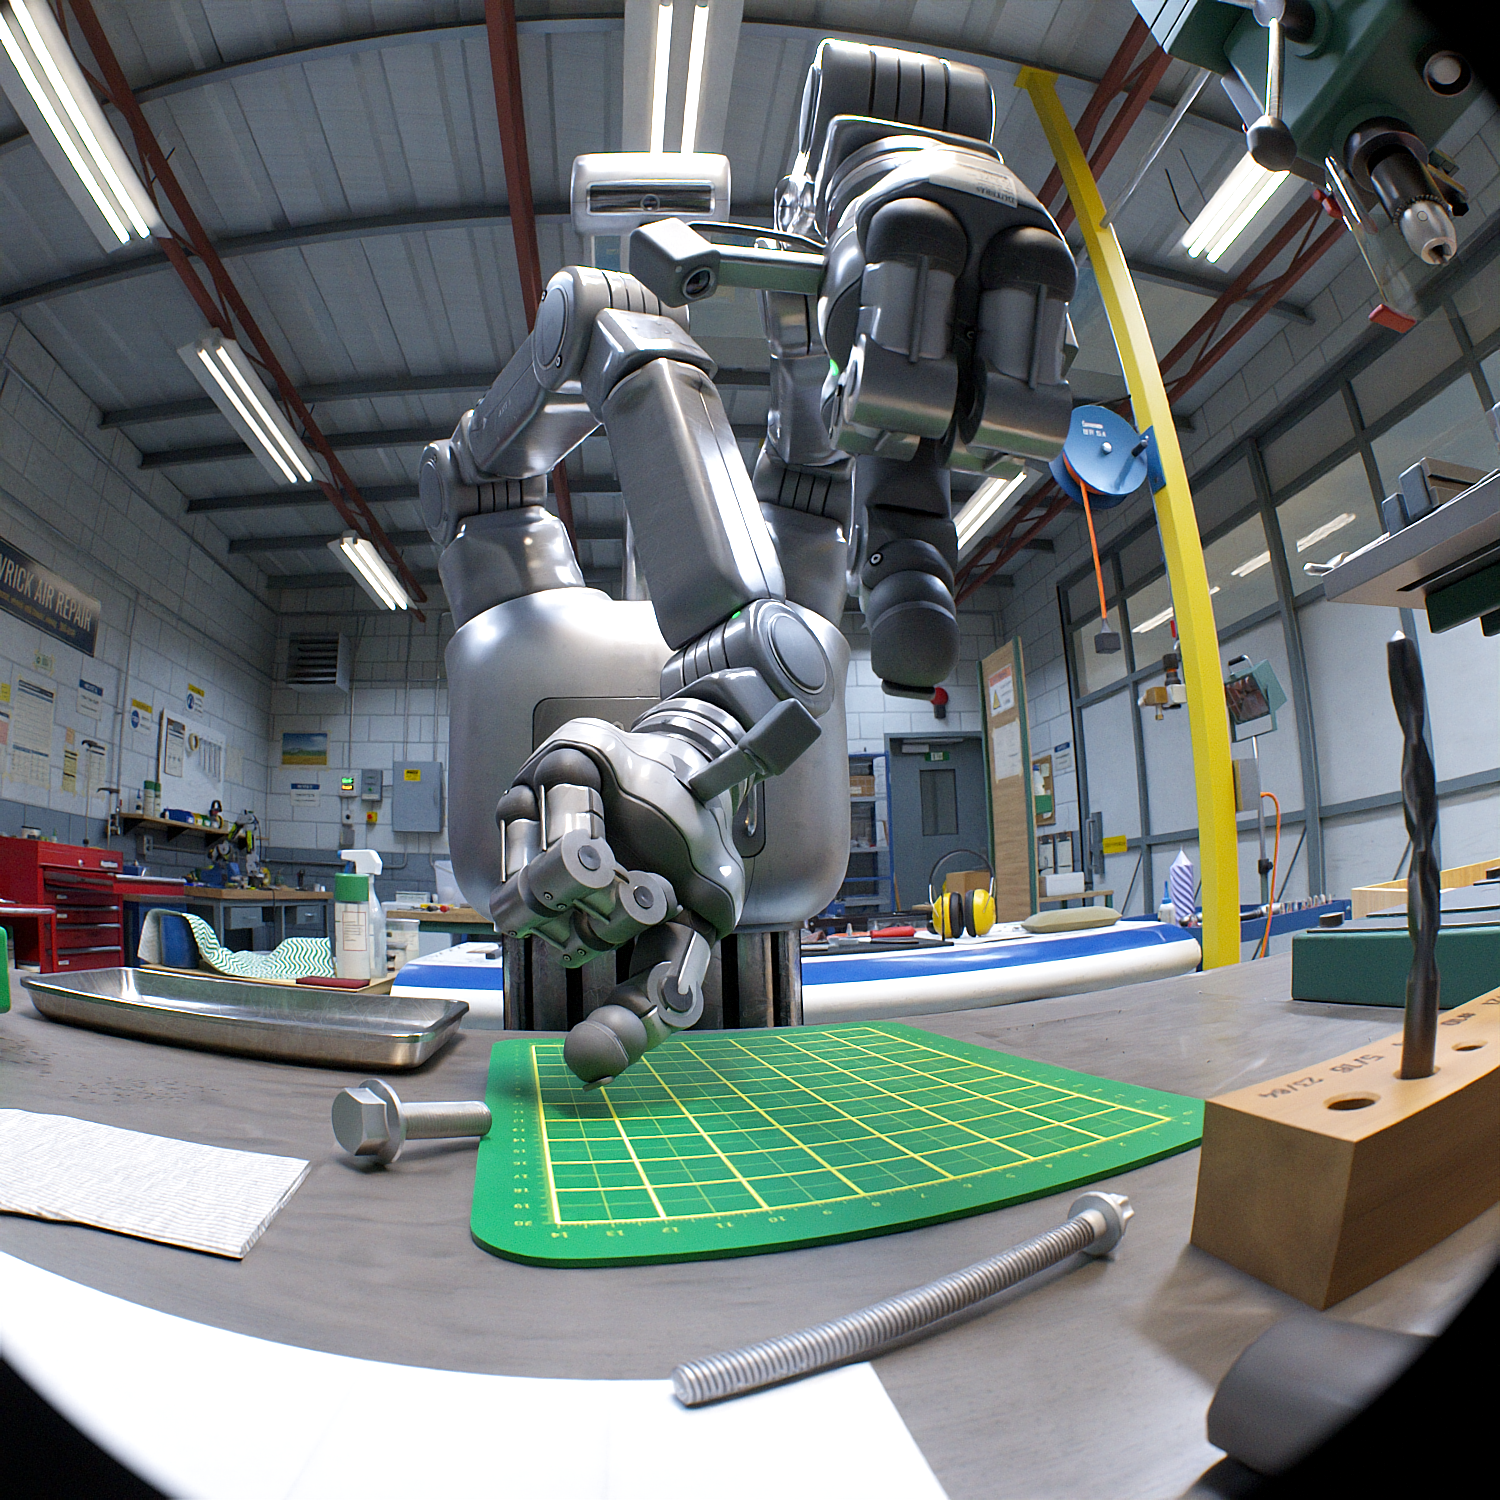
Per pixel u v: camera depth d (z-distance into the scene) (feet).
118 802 12.556
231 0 5.157
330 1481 0.221
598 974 2.343
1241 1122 0.421
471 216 8.808
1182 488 5.424
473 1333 0.402
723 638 1.503
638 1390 0.347
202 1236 0.447
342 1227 0.543
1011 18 6.083
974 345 0.676
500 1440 0.285
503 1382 0.345
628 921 1.015
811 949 5.396
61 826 10.896
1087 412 5.526
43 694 10.549
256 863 14.761
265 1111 0.838
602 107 7.498
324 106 6.879
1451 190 1.065
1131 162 7.887
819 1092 1.032
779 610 1.544
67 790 11.150
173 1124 0.716
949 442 0.751
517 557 2.719
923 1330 0.402
